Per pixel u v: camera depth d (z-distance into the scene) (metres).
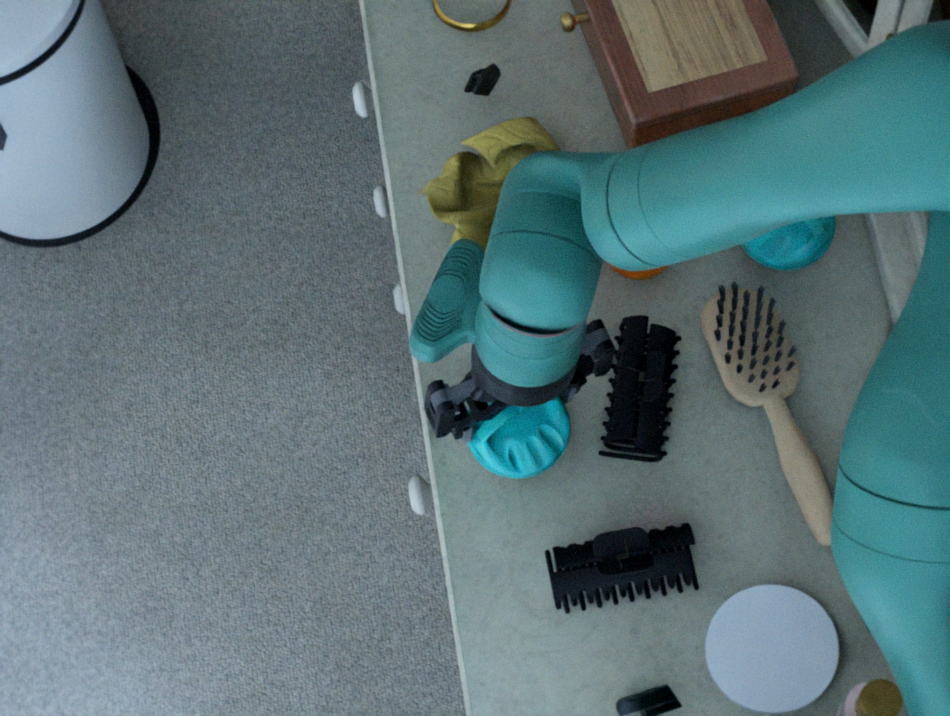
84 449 2.332
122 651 2.228
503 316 1.188
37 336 2.396
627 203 1.051
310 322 2.387
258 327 2.387
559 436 1.462
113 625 2.241
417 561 2.257
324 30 2.558
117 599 2.254
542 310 1.129
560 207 1.127
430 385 1.363
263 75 2.534
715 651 1.419
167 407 2.350
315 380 2.355
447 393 1.361
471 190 1.584
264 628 2.232
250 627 2.234
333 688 2.200
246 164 2.481
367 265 2.415
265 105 2.515
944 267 0.964
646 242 1.055
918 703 1.011
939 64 0.863
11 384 2.372
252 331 2.386
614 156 1.086
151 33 2.570
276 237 2.436
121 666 2.221
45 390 2.366
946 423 0.943
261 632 2.231
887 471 0.954
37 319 2.406
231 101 2.520
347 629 2.228
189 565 2.267
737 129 0.980
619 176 1.059
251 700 2.198
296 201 2.456
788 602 1.431
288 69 2.536
